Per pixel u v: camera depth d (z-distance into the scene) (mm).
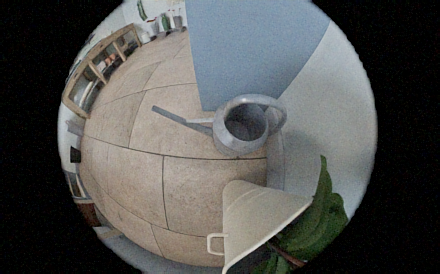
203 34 124
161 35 1267
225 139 236
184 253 174
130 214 231
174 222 274
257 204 99
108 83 660
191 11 63
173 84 536
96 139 363
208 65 216
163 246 174
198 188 352
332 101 86
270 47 136
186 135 427
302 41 79
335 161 75
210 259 163
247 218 79
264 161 399
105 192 227
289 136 270
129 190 298
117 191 271
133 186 313
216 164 391
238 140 224
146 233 197
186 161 389
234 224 84
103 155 333
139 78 588
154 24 763
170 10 586
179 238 231
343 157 54
